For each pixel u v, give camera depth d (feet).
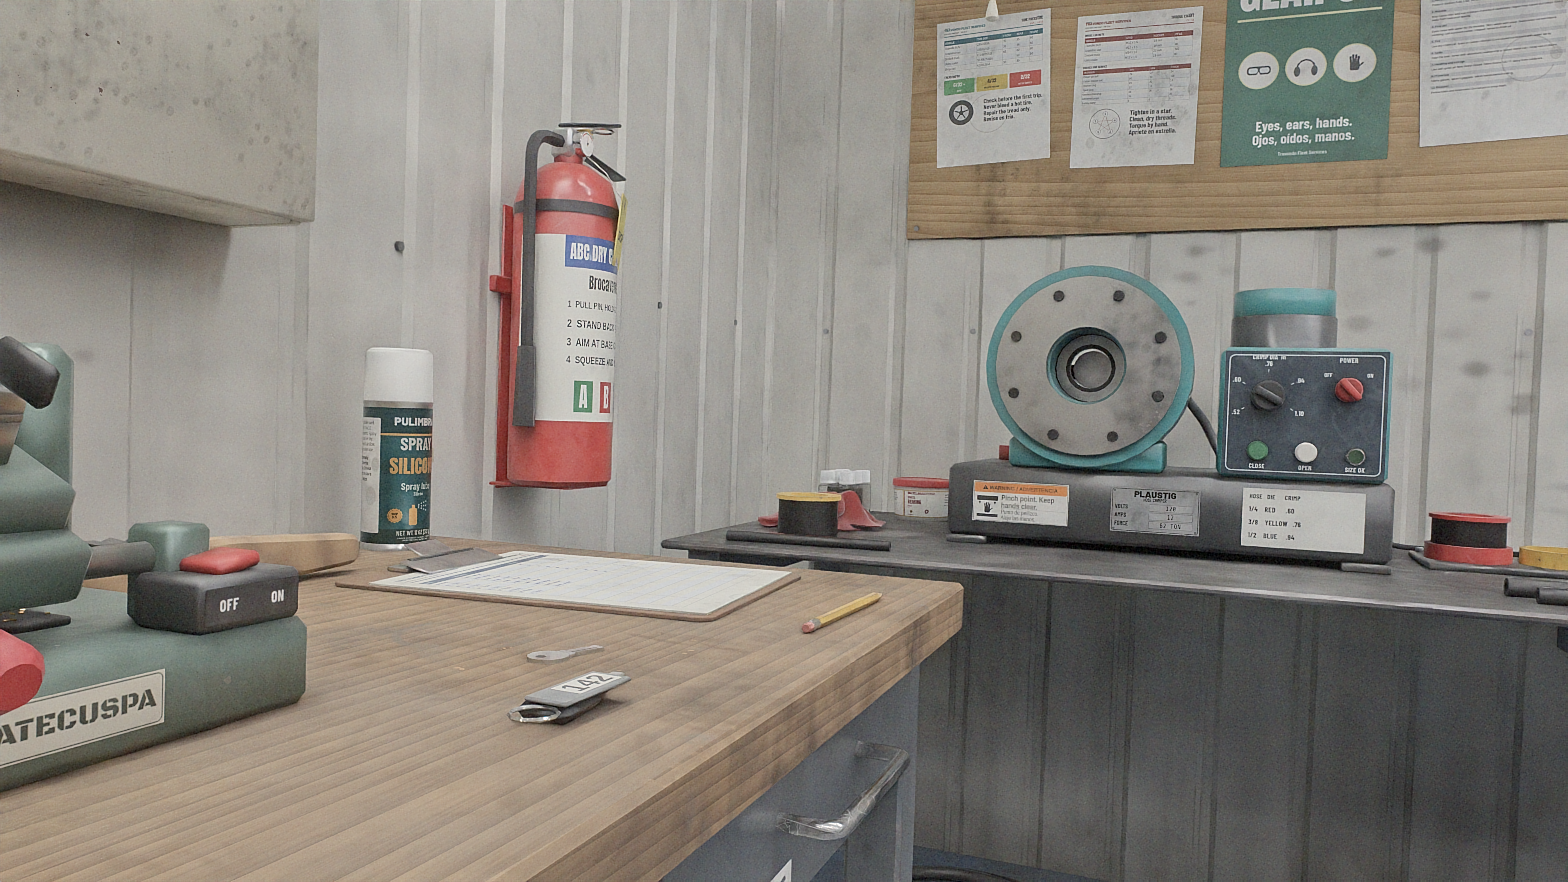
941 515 6.302
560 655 1.997
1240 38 6.080
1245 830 6.160
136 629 1.516
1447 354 5.759
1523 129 5.582
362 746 1.456
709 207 6.218
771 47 6.968
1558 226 5.567
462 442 4.212
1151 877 6.354
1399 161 5.798
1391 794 5.902
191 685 1.459
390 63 3.762
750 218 6.762
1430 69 5.734
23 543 1.364
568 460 4.187
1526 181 5.584
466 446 4.236
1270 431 4.726
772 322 7.175
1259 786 6.129
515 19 4.420
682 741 1.525
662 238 5.746
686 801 1.432
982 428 6.695
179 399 3.039
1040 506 5.117
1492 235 5.676
